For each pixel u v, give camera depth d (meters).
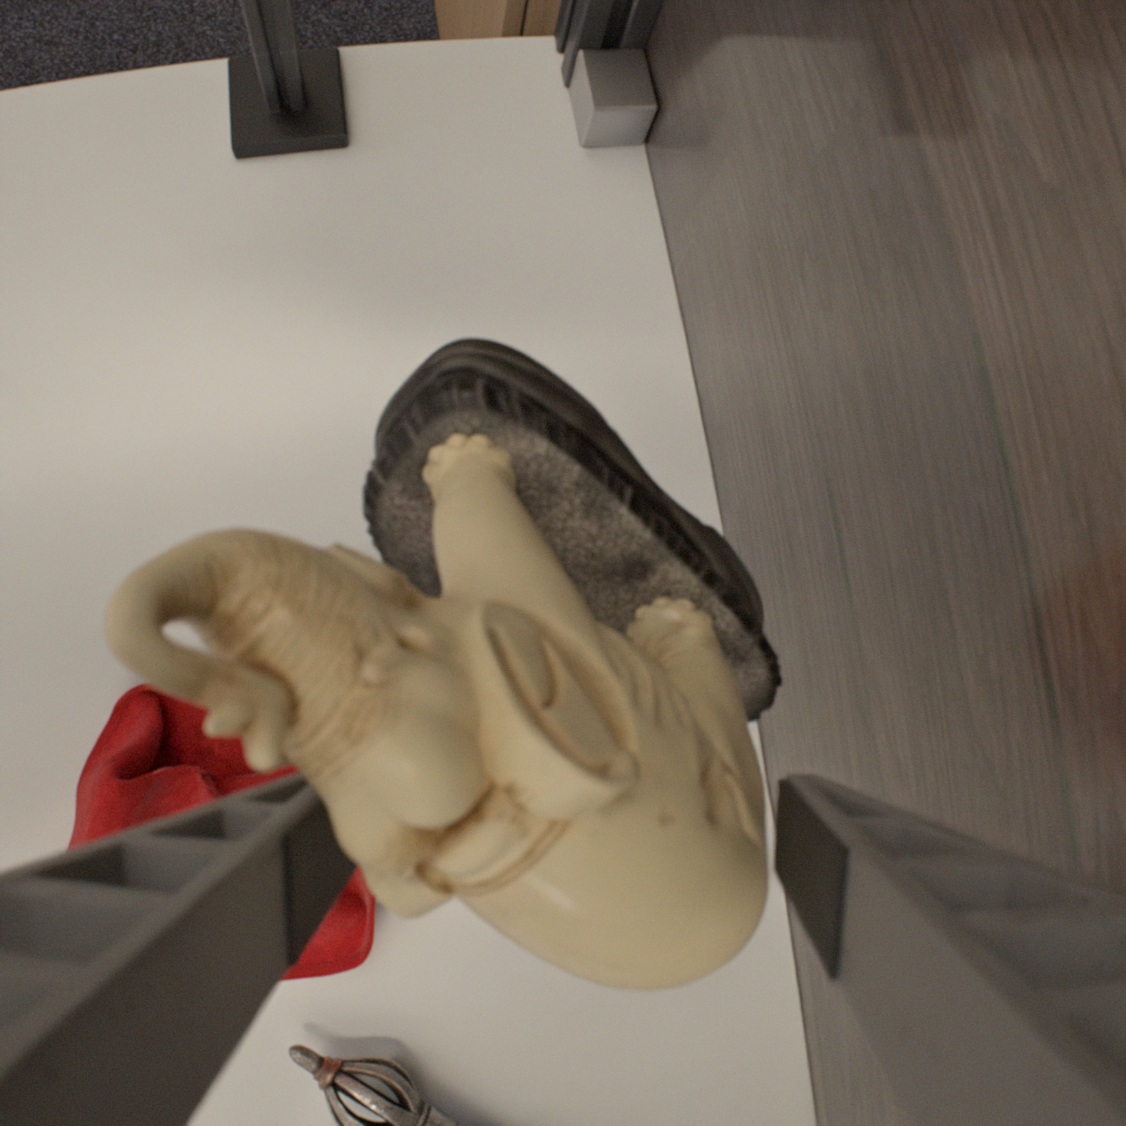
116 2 1.187
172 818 0.089
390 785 0.086
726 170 0.362
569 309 0.438
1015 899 0.077
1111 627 0.188
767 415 0.364
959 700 0.254
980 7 0.191
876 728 0.307
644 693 0.115
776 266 0.332
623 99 0.421
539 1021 0.388
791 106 0.296
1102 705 0.193
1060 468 0.198
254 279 0.416
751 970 0.406
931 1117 0.060
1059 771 0.211
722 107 0.354
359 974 0.379
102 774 0.330
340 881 0.107
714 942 0.107
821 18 0.263
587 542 0.146
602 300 0.442
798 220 0.308
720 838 0.109
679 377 0.442
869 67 0.244
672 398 0.440
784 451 0.353
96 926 0.066
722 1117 0.394
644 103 0.423
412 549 0.147
